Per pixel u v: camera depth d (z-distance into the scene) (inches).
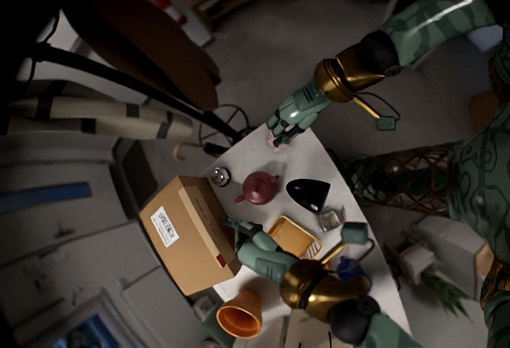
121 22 4.32
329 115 49.07
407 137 45.53
